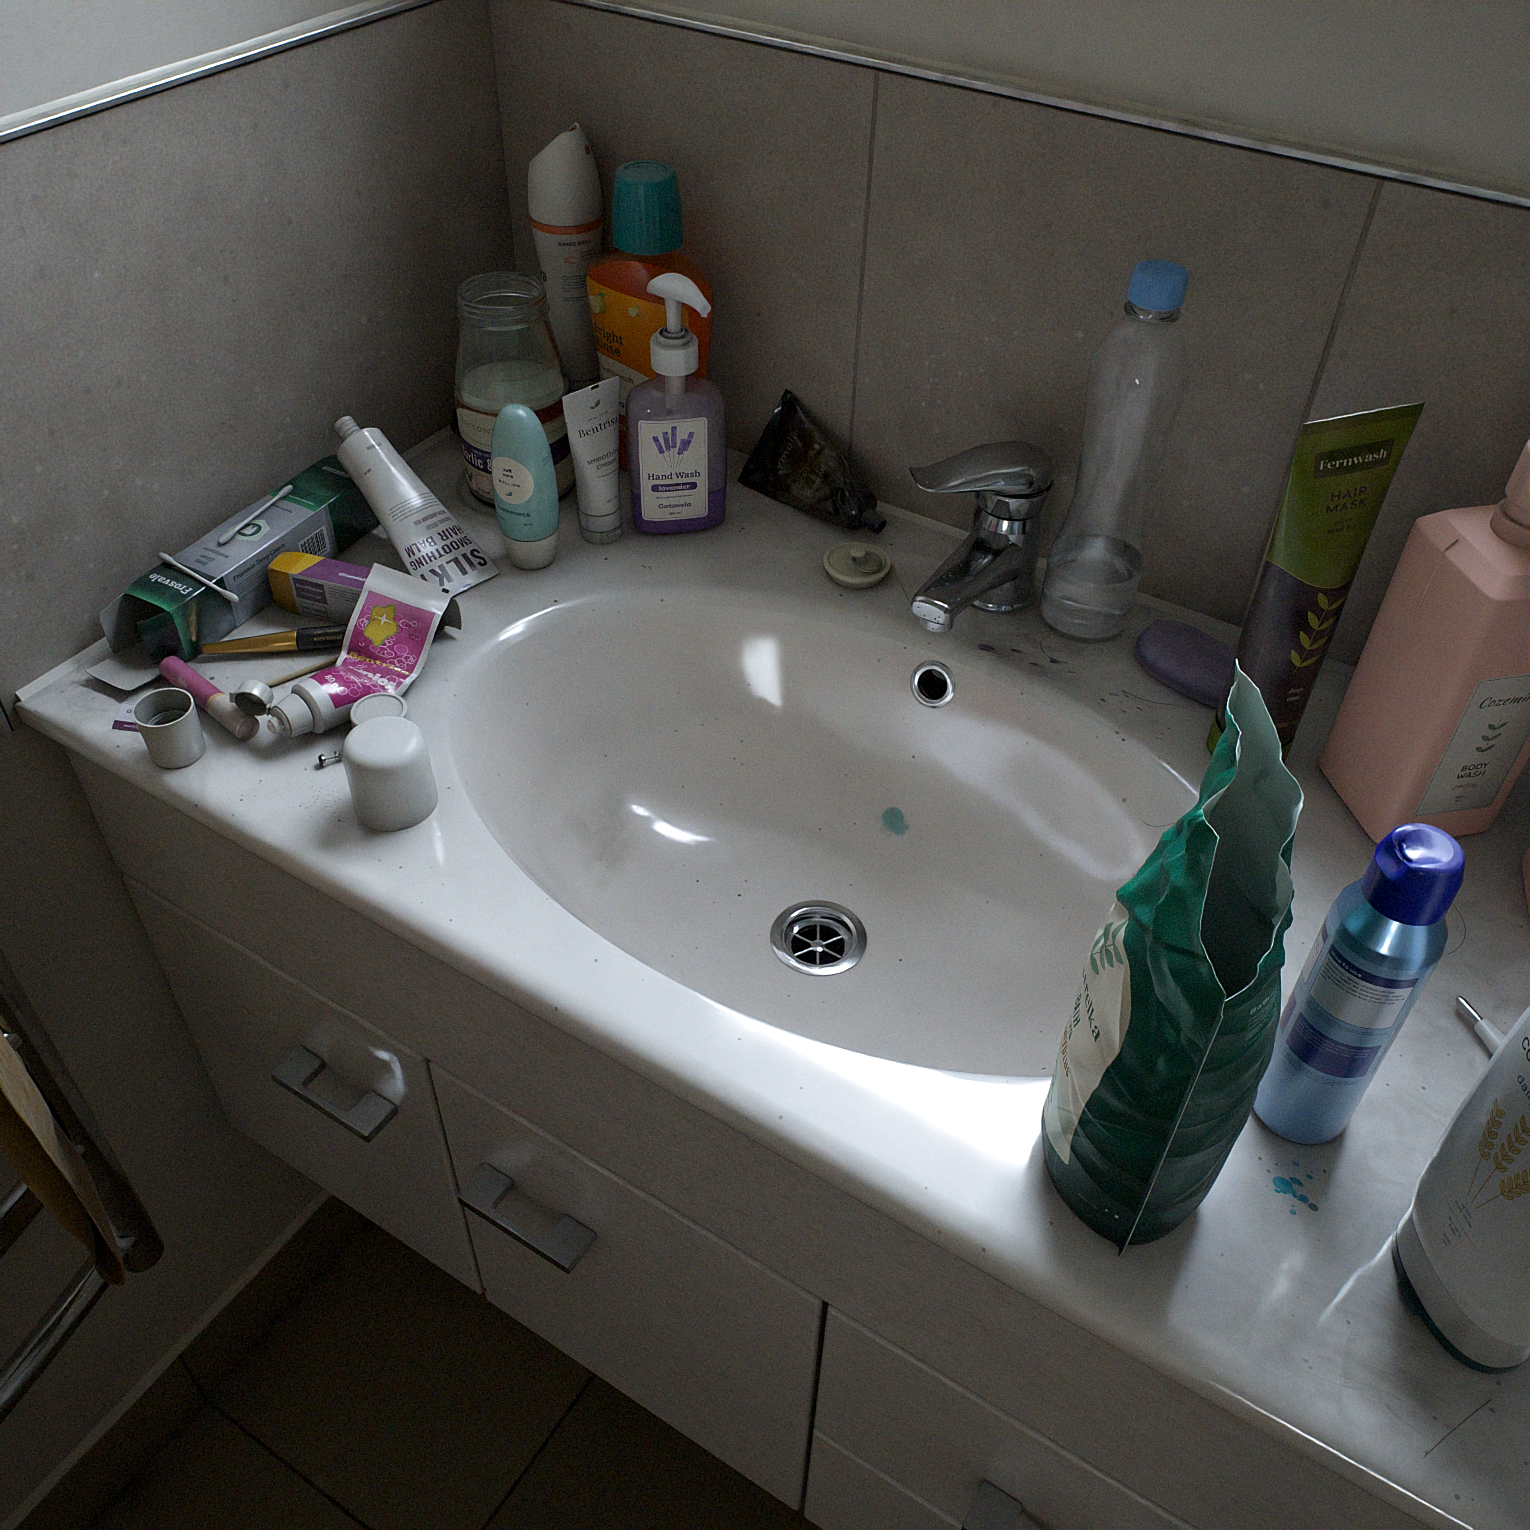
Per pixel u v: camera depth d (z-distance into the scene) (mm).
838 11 829
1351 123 716
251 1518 1240
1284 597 732
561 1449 1288
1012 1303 633
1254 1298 579
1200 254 786
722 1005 683
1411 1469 530
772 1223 719
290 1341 1357
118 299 796
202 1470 1268
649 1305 883
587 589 935
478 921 719
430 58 926
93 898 967
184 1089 1129
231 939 918
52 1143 818
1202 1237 598
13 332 750
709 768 955
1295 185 738
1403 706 730
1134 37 748
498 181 1025
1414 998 561
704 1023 675
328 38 851
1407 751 732
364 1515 1243
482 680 878
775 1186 693
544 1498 1257
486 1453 1285
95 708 835
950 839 914
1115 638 907
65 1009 984
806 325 960
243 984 950
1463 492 783
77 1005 992
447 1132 901
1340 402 791
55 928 947
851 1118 638
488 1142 871
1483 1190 514
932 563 966
